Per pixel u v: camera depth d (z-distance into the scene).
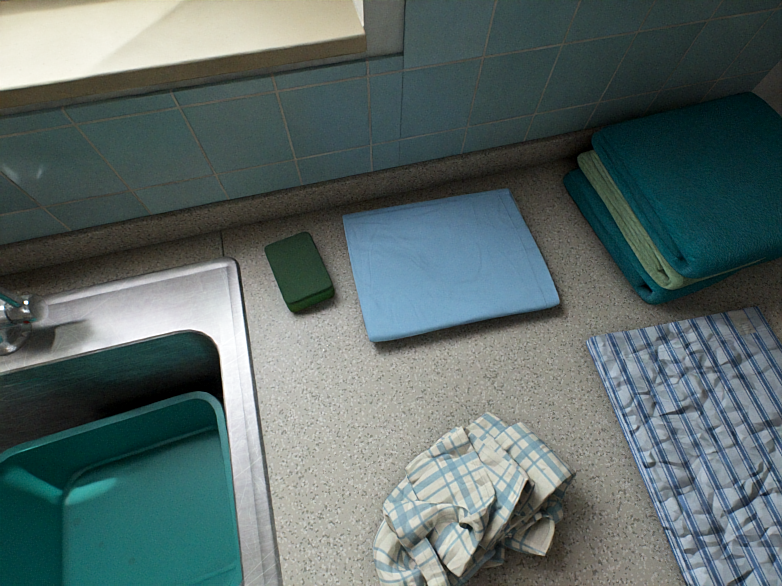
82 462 0.686
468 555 0.372
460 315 0.519
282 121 0.470
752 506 0.445
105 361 0.541
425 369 0.516
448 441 0.428
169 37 0.391
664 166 0.513
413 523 0.394
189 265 0.566
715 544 0.427
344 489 0.456
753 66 0.608
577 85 0.546
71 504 0.676
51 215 0.499
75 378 0.559
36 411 0.614
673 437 0.472
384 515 0.421
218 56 0.382
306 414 0.489
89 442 0.637
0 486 0.589
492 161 0.624
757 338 0.528
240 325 0.531
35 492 0.636
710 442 0.472
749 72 0.618
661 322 0.552
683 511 0.436
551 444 0.482
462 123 0.550
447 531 0.400
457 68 0.471
